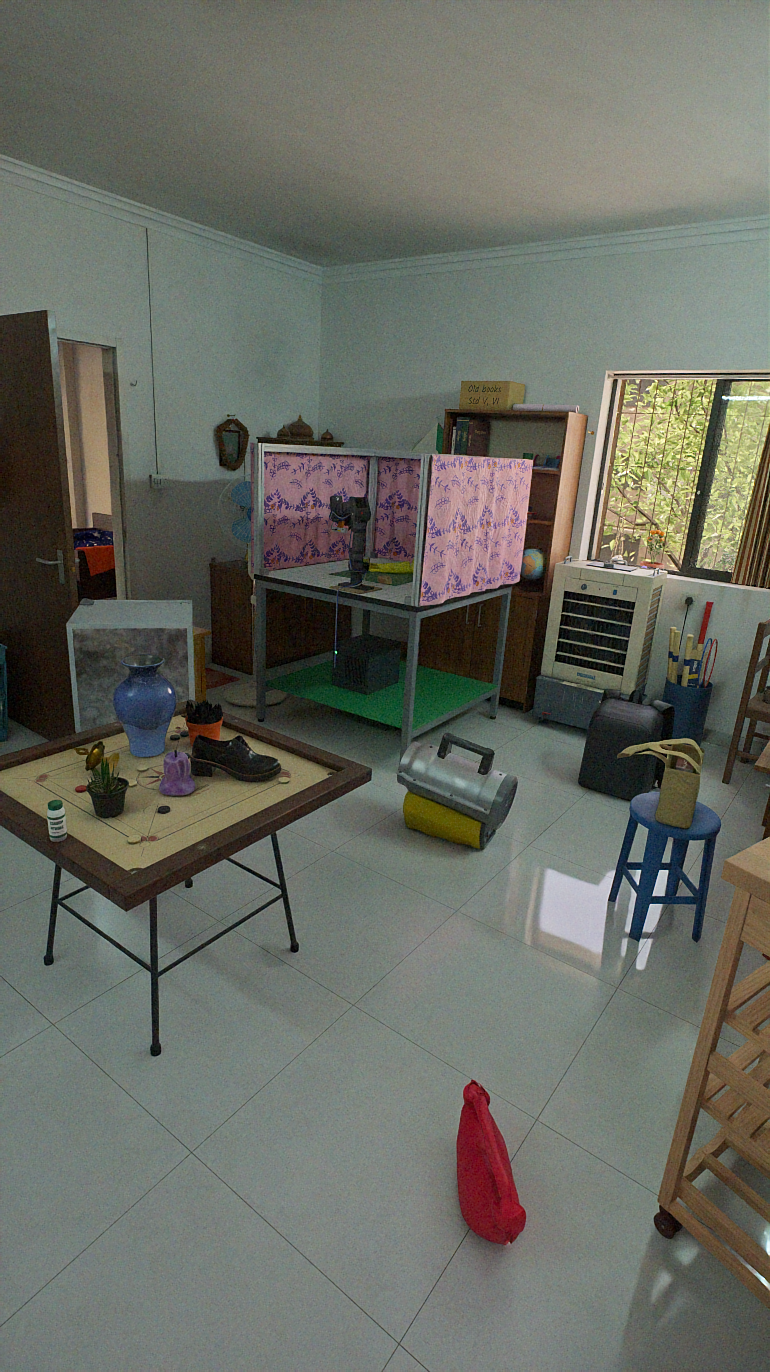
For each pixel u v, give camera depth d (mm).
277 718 4263
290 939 2313
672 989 2261
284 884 2237
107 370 4179
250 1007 2085
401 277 4852
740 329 3746
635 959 2387
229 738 2359
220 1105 1773
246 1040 1970
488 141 2877
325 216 3958
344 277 5100
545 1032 2061
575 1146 1725
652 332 4000
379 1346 1318
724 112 2524
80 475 7606
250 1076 1859
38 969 2180
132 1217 1508
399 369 5020
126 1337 1308
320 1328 1339
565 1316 1382
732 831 3269
